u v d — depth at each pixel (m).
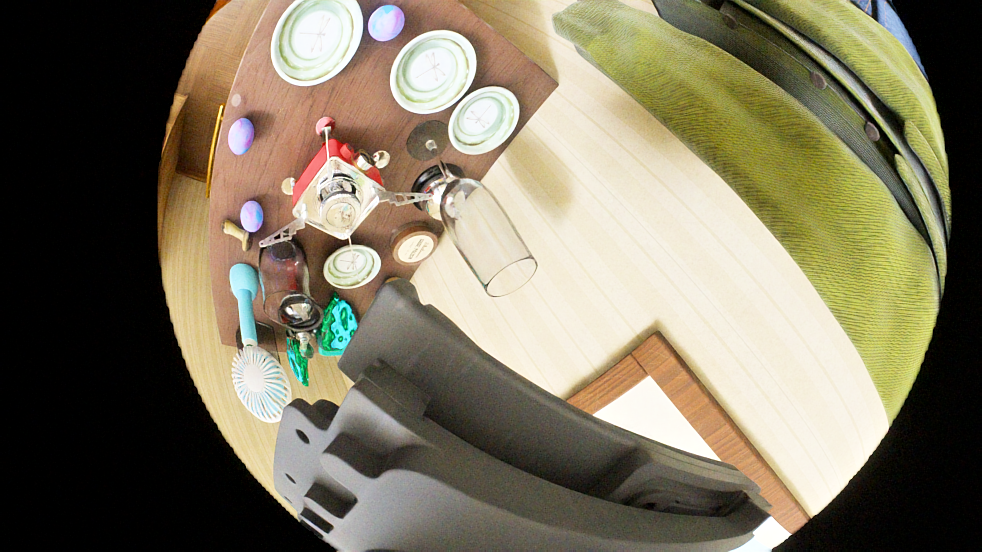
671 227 0.340
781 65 0.177
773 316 0.263
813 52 0.142
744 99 0.181
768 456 0.216
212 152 0.242
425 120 0.364
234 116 0.184
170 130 0.222
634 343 0.337
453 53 0.313
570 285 0.391
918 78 0.070
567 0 0.482
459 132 0.395
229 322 0.299
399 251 0.453
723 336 0.288
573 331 0.378
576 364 0.368
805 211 0.146
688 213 0.332
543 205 0.432
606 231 0.380
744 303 0.283
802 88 0.173
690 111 0.197
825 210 0.140
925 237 0.092
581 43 0.260
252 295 0.292
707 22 0.217
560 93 0.450
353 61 0.255
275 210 0.291
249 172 0.235
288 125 0.246
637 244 0.357
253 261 0.298
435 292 0.517
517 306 0.426
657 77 0.213
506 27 0.549
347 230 0.321
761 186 0.161
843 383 0.191
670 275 0.331
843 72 0.153
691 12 0.224
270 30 0.163
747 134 0.172
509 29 0.542
